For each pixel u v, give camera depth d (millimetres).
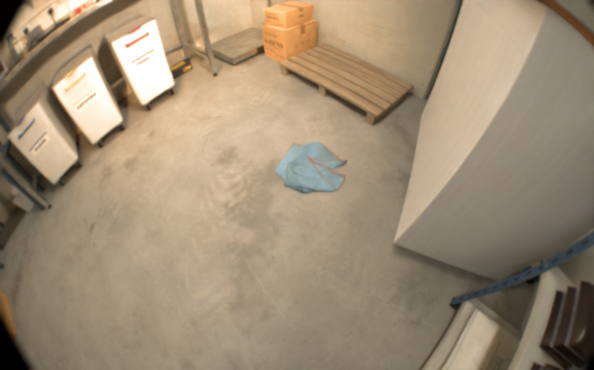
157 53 1105
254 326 706
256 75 1534
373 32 1333
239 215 947
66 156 912
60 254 748
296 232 911
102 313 642
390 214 957
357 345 671
